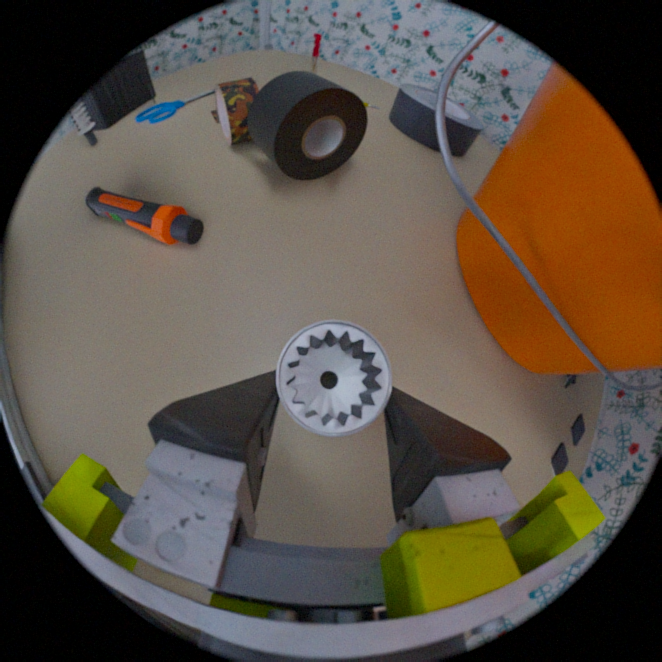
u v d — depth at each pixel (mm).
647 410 97
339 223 158
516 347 135
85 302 109
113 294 116
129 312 115
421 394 135
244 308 130
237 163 162
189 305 125
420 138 212
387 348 139
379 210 169
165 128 169
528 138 71
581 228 60
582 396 165
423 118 187
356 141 148
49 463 69
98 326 108
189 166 155
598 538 67
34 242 104
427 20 142
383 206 171
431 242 169
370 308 144
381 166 188
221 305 128
